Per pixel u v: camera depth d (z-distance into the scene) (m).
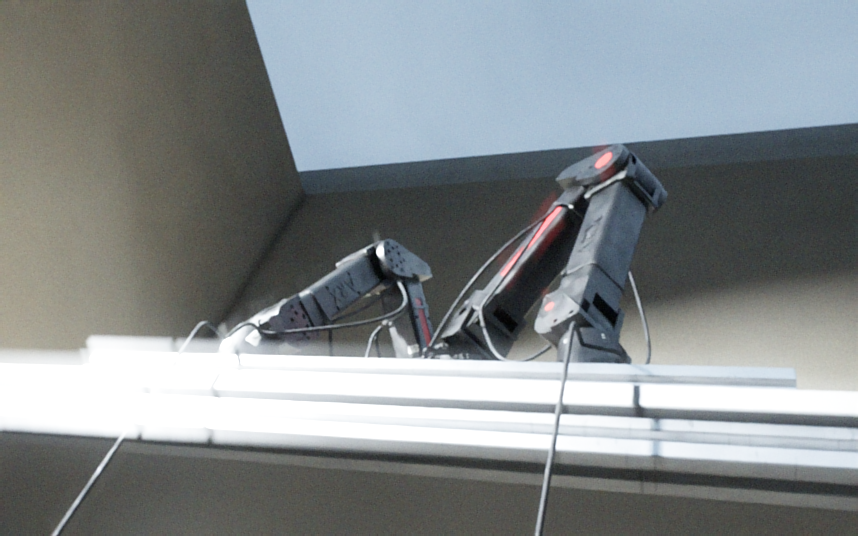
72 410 0.909
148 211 2.302
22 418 0.929
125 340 2.200
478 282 2.446
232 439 0.826
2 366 1.001
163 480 0.992
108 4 2.162
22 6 1.886
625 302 2.199
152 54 2.333
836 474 0.612
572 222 1.072
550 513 0.805
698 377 0.719
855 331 1.903
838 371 1.822
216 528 1.016
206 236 2.570
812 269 2.111
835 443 0.631
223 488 0.961
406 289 1.250
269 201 2.951
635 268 2.305
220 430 0.823
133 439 0.887
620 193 0.987
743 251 2.241
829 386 1.795
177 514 1.027
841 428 0.636
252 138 2.847
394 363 0.837
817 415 0.642
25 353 1.874
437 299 2.431
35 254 1.908
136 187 2.255
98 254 2.108
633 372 0.742
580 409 0.716
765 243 2.244
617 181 1.017
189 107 2.498
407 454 0.768
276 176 3.004
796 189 2.405
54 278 1.963
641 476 0.682
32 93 1.909
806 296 2.038
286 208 3.071
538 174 2.869
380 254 1.205
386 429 0.761
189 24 2.506
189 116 2.497
